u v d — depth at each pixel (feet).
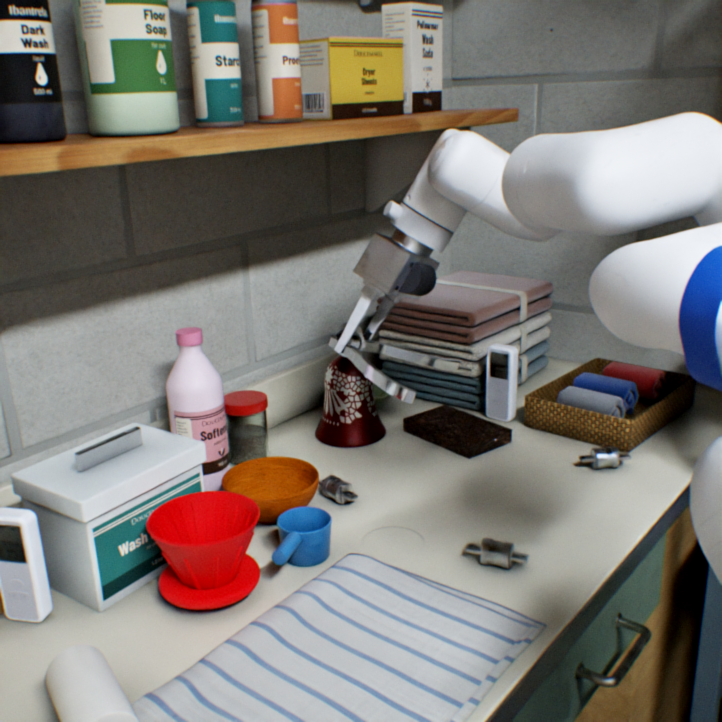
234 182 3.837
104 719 2.079
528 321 4.699
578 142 2.231
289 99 3.328
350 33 4.283
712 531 1.554
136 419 3.633
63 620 2.745
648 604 3.500
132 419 3.616
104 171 3.278
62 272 3.220
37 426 3.251
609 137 2.161
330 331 4.602
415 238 3.226
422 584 2.820
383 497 3.489
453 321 4.296
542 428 4.083
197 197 3.680
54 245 3.165
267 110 3.340
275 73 3.283
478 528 3.217
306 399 4.435
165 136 2.651
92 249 3.299
